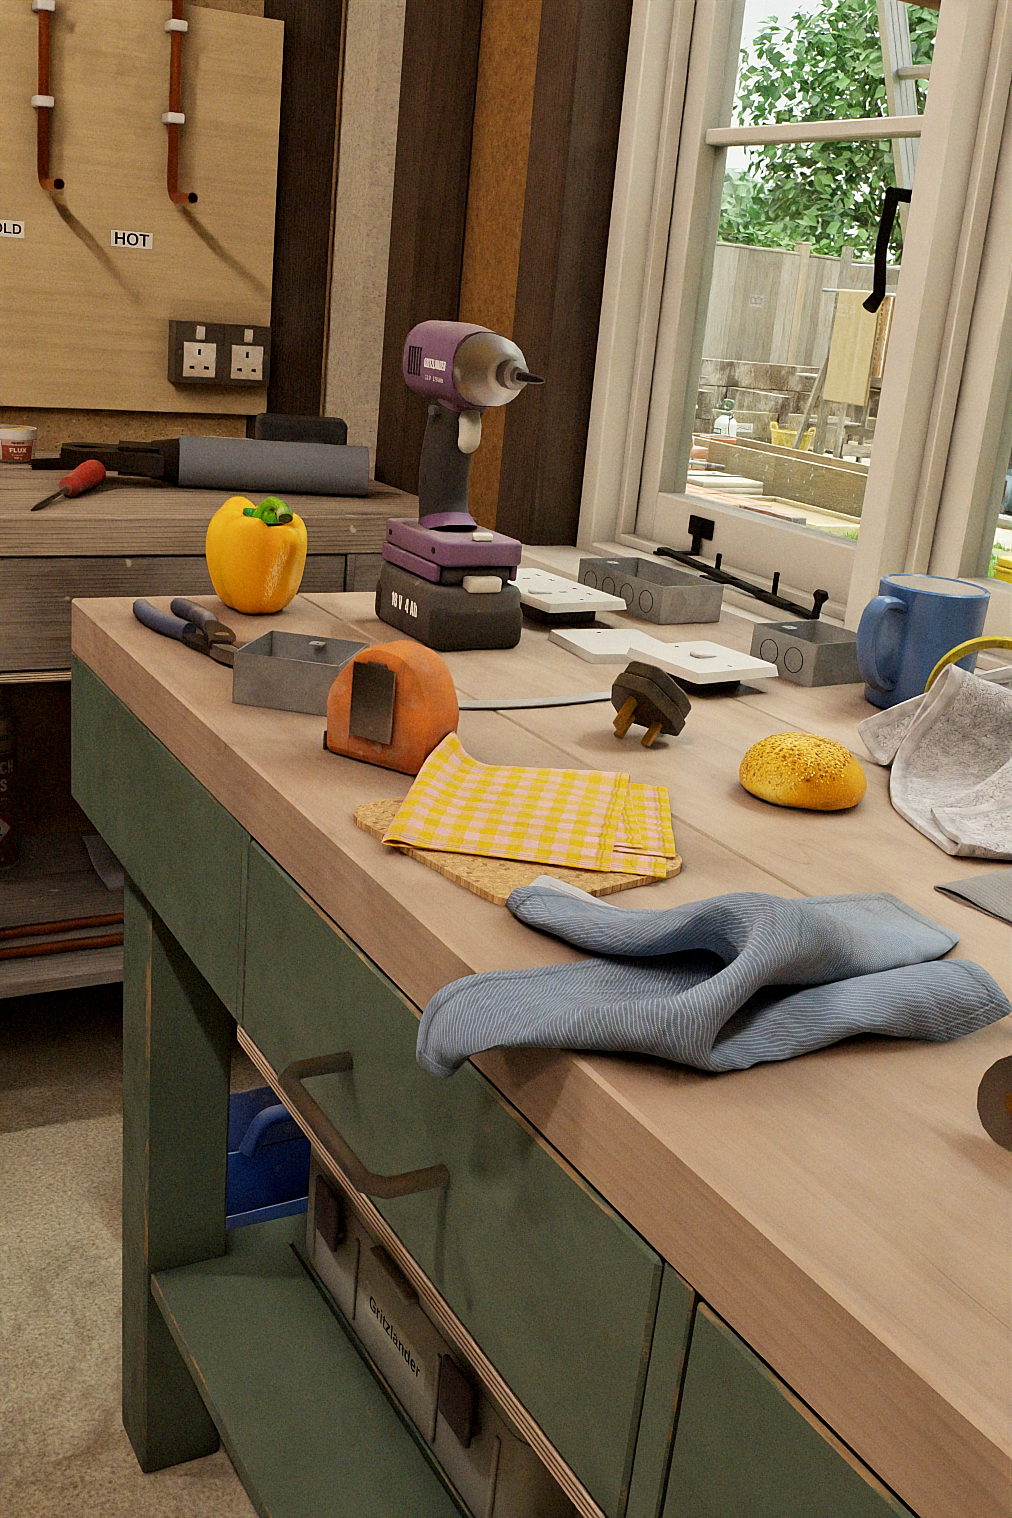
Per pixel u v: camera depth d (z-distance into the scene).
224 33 2.045
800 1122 0.530
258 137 2.113
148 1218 1.266
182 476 1.842
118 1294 1.592
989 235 1.295
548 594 1.291
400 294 2.055
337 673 0.951
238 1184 1.728
